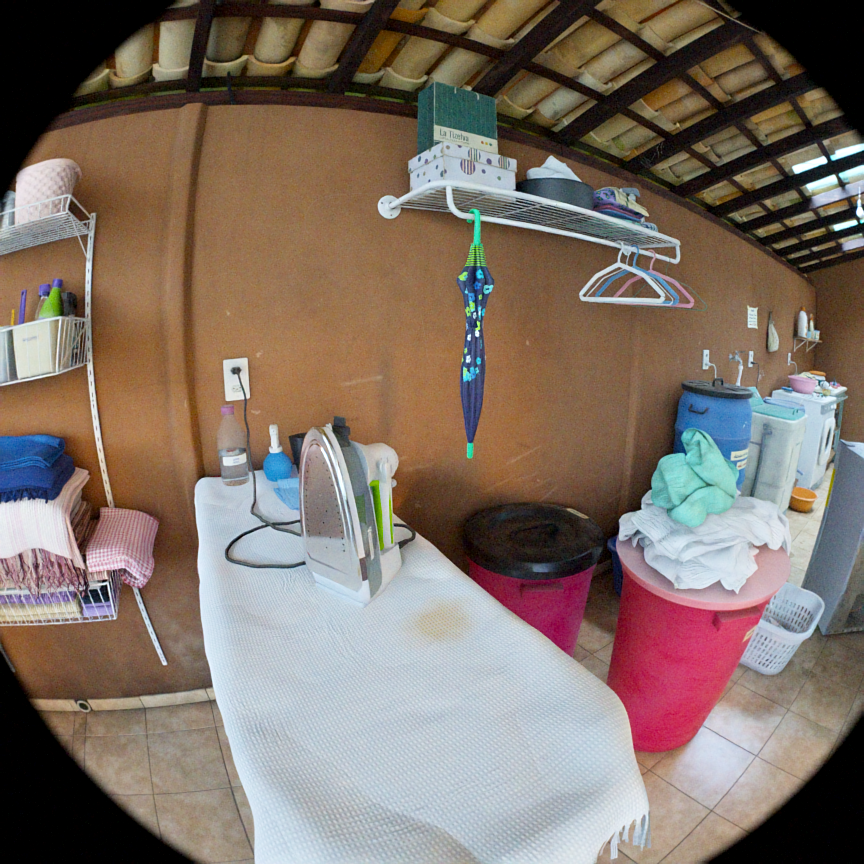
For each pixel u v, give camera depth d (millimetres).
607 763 337
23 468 714
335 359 1368
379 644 558
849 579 1310
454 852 248
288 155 1138
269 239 1180
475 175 1214
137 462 1094
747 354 2875
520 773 345
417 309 1475
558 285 1763
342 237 1293
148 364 1068
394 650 547
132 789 766
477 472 1731
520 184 1400
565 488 2007
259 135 1072
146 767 886
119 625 1101
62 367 775
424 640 570
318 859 226
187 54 858
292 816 269
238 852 687
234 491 1078
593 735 377
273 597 647
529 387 1782
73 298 851
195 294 1103
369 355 1422
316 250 1262
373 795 316
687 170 2090
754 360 2974
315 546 647
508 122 1638
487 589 1451
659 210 2041
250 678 459
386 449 704
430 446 1603
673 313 2228
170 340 1067
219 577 675
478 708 443
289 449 1345
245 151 1066
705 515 958
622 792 300
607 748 355
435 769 354
